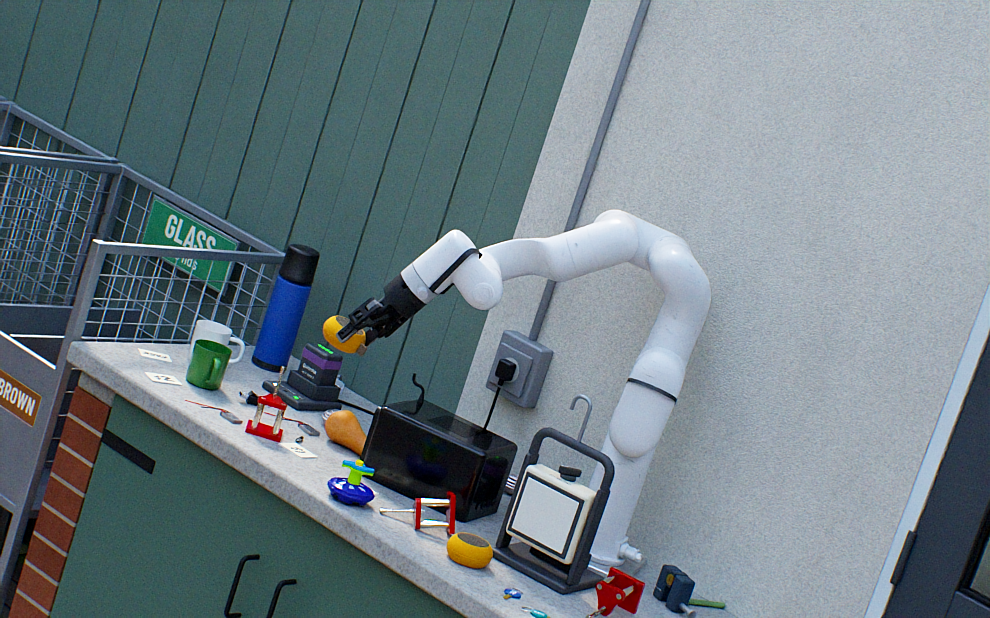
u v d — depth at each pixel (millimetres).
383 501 4486
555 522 4303
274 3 5333
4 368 4989
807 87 4451
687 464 4593
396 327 4511
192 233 5413
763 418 4488
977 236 4222
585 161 4768
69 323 4860
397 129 5098
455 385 4970
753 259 4513
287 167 5292
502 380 4798
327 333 4450
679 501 4601
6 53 5905
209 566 4607
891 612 4314
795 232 4457
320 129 5234
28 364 4942
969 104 4240
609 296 4721
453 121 4996
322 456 4629
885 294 4334
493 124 4934
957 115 4254
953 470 4245
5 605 5535
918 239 4296
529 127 4869
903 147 4320
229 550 4574
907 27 4323
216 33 5451
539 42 4865
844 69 4402
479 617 4144
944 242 4263
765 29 4513
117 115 5645
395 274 5083
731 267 4544
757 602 4484
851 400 4371
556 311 4802
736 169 4544
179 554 4659
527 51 4884
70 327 4858
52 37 5805
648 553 4643
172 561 4671
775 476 4468
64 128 5772
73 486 4855
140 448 4738
